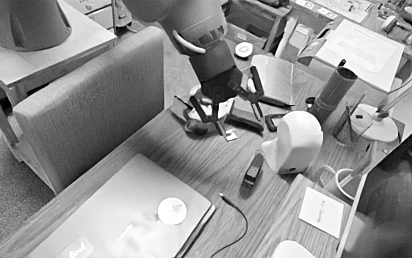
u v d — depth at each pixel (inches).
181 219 22.50
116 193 23.01
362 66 41.24
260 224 24.22
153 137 28.32
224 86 20.44
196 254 21.74
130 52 25.53
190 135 29.29
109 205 22.27
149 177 24.46
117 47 25.32
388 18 53.96
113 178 23.83
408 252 9.81
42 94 20.30
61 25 34.94
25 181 53.44
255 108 21.10
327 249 19.59
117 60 24.47
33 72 31.38
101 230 20.95
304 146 24.90
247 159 28.52
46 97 20.19
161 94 33.69
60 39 35.06
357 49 44.35
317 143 25.18
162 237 21.36
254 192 26.17
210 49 18.54
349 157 31.06
